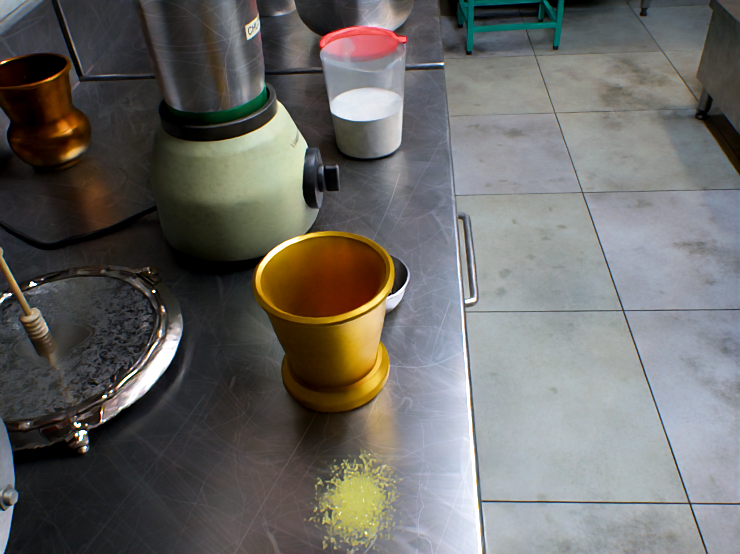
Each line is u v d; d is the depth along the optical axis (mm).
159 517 549
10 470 394
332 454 585
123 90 1194
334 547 519
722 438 1568
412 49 1260
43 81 896
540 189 2401
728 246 2099
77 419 603
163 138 739
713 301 1916
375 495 551
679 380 1706
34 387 635
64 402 619
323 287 647
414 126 1030
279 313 544
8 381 643
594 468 1527
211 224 748
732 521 1412
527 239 2185
